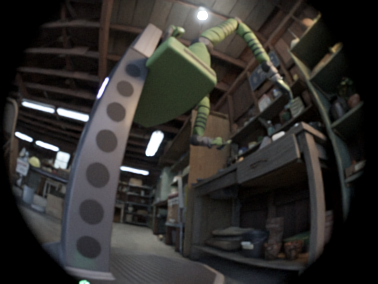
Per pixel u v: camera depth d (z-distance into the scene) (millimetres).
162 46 531
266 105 1563
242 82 2511
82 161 335
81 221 278
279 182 953
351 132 624
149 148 4085
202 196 1658
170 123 4334
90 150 360
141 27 1938
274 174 783
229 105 2657
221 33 761
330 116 726
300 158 642
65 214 294
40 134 5311
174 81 652
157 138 3588
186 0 1555
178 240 1768
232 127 2152
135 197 6170
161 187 4117
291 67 1455
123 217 5599
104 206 336
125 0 1506
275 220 961
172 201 2282
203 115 1083
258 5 1455
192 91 697
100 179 354
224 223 1753
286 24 1434
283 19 1524
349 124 563
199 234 1475
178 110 820
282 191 1329
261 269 806
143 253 611
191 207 1732
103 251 279
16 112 471
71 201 281
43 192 4475
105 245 291
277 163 694
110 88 455
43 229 912
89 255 249
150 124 949
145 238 2555
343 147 642
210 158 2112
